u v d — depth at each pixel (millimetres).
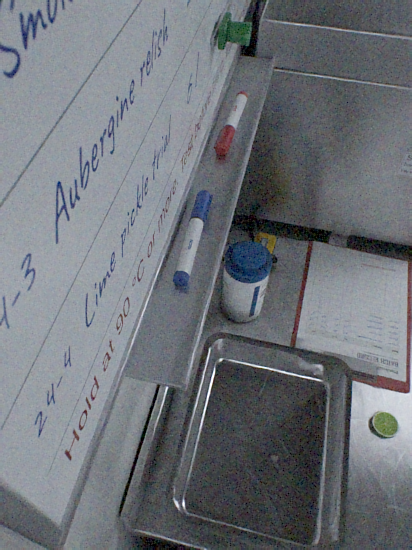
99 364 371
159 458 793
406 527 736
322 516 737
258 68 768
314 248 1063
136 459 732
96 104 264
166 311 489
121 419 572
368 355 907
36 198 219
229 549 715
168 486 706
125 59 294
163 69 380
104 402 409
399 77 760
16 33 178
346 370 822
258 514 743
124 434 607
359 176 930
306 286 1002
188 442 755
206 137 635
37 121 206
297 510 747
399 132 835
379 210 985
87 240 293
